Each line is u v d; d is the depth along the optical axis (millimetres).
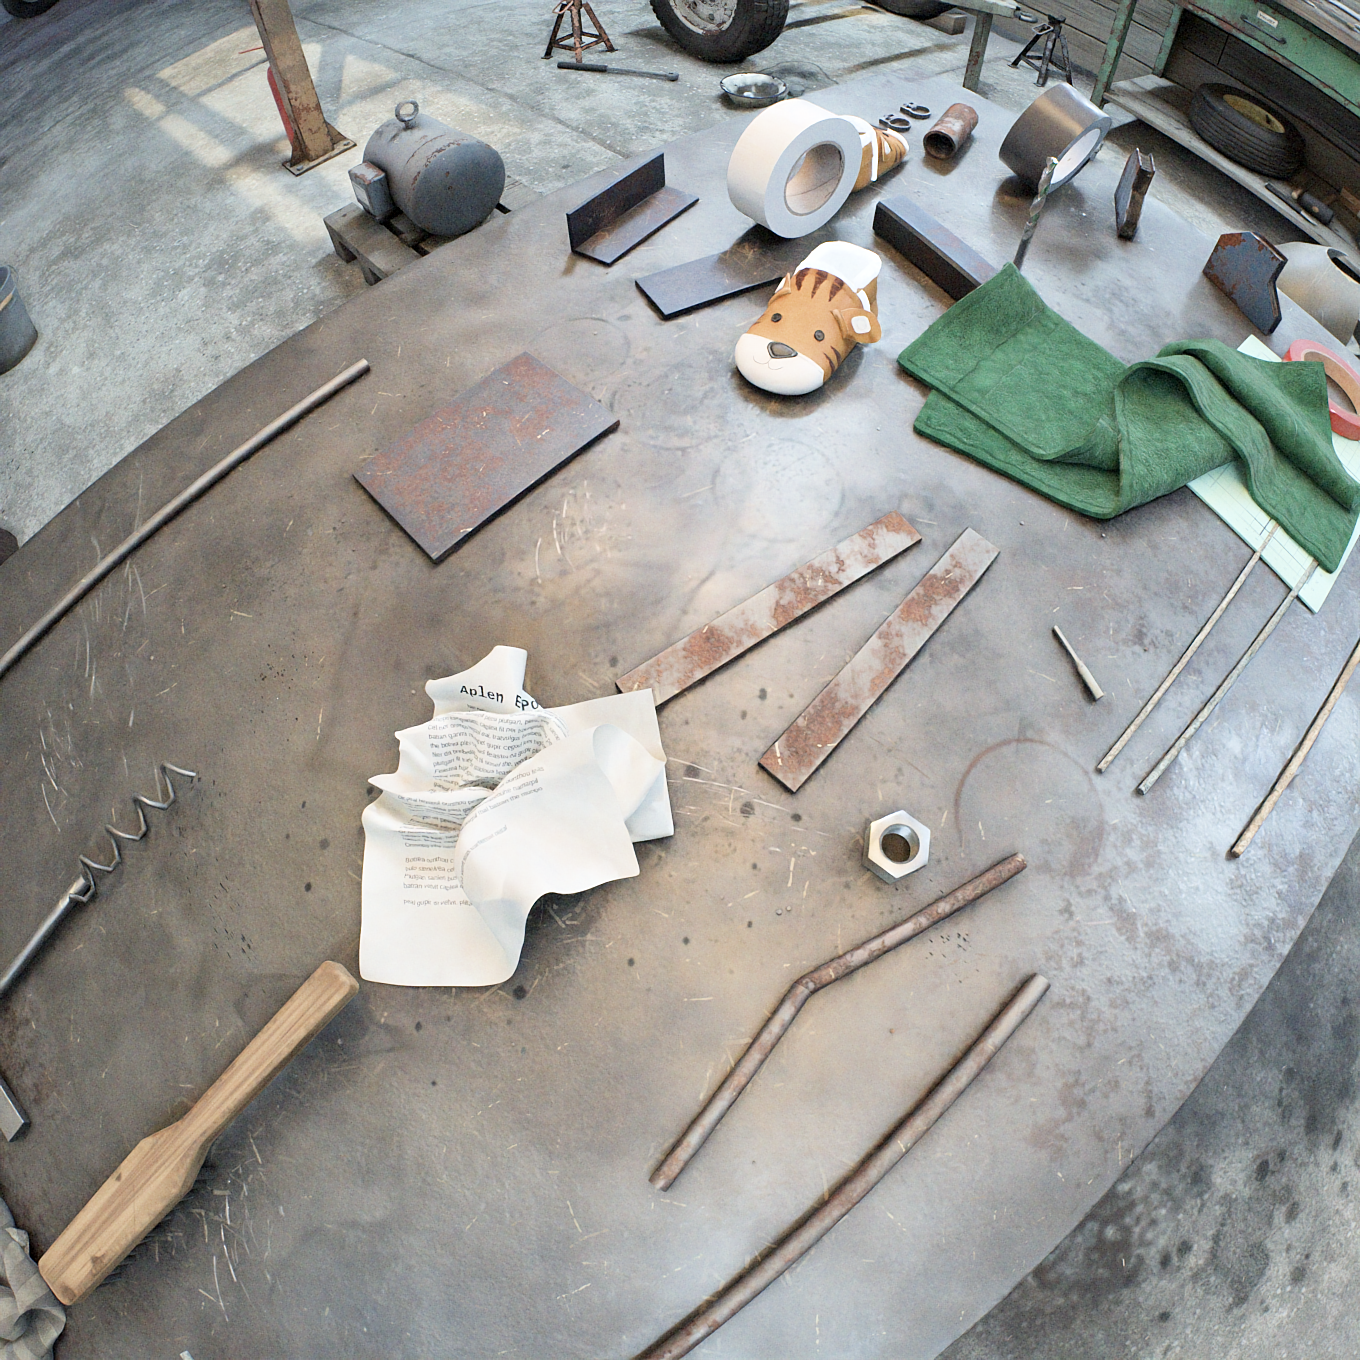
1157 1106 347
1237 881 392
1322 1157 954
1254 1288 875
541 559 478
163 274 1861
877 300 567
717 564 474
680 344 547
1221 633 454
